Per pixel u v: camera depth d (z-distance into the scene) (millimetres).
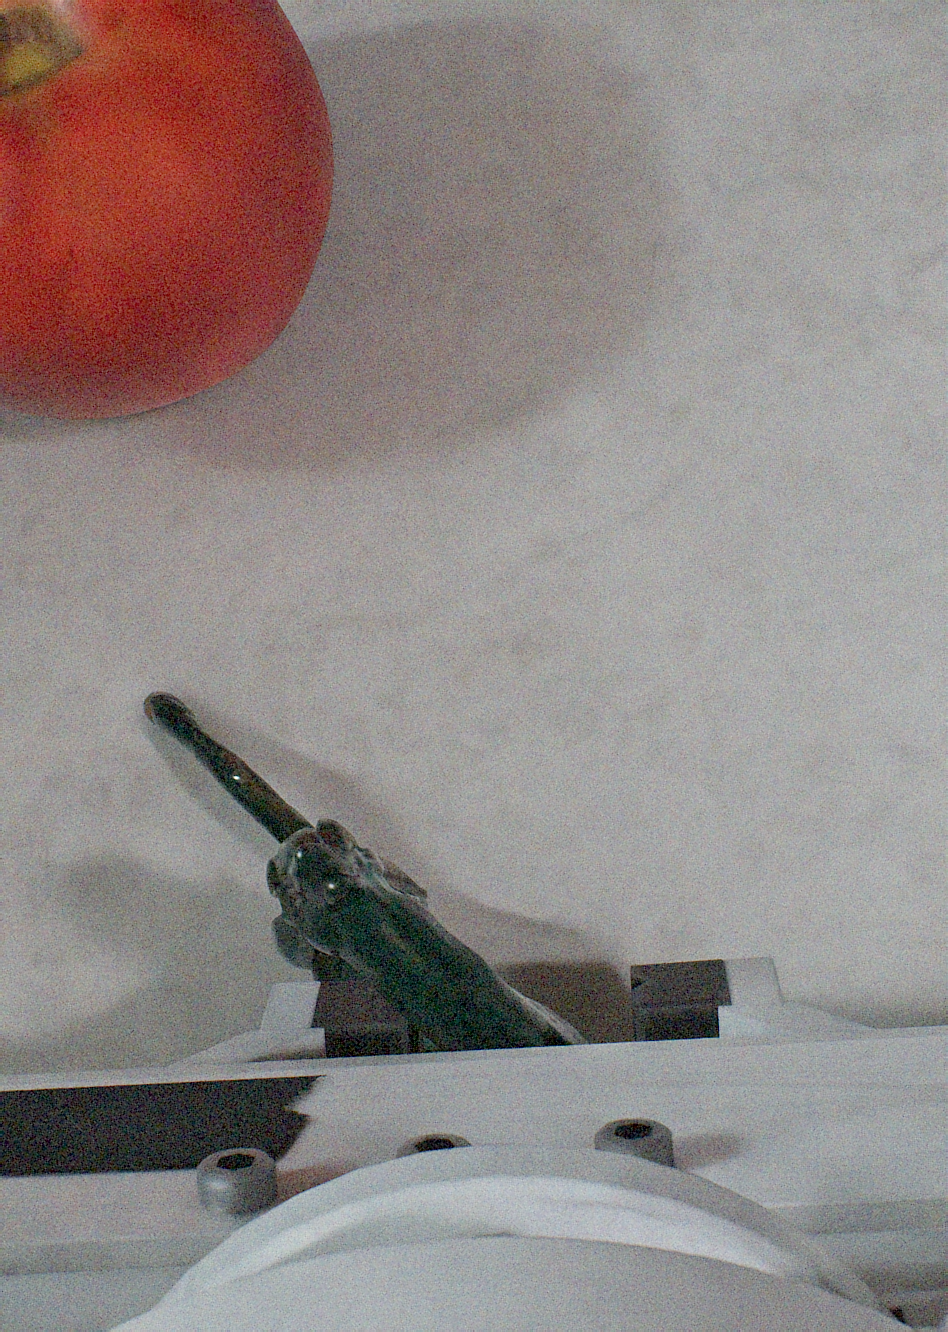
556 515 365
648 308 373
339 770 359
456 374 376
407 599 365
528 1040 276
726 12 388
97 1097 241
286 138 348
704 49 386
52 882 362
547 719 354
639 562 359
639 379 369
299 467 377
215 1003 351
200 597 373
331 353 382
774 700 348
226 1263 188
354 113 396
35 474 387
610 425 368
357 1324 138
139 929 357
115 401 358
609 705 353
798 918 337
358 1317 139
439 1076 241
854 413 360
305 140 352
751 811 343
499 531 366
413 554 368
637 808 347
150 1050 350
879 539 353
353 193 391
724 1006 281
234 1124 233
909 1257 208
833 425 360
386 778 357
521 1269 142
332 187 365
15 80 347
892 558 351
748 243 373
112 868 361
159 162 336
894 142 374
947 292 363
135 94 337
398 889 281
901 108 375
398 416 376
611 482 365
